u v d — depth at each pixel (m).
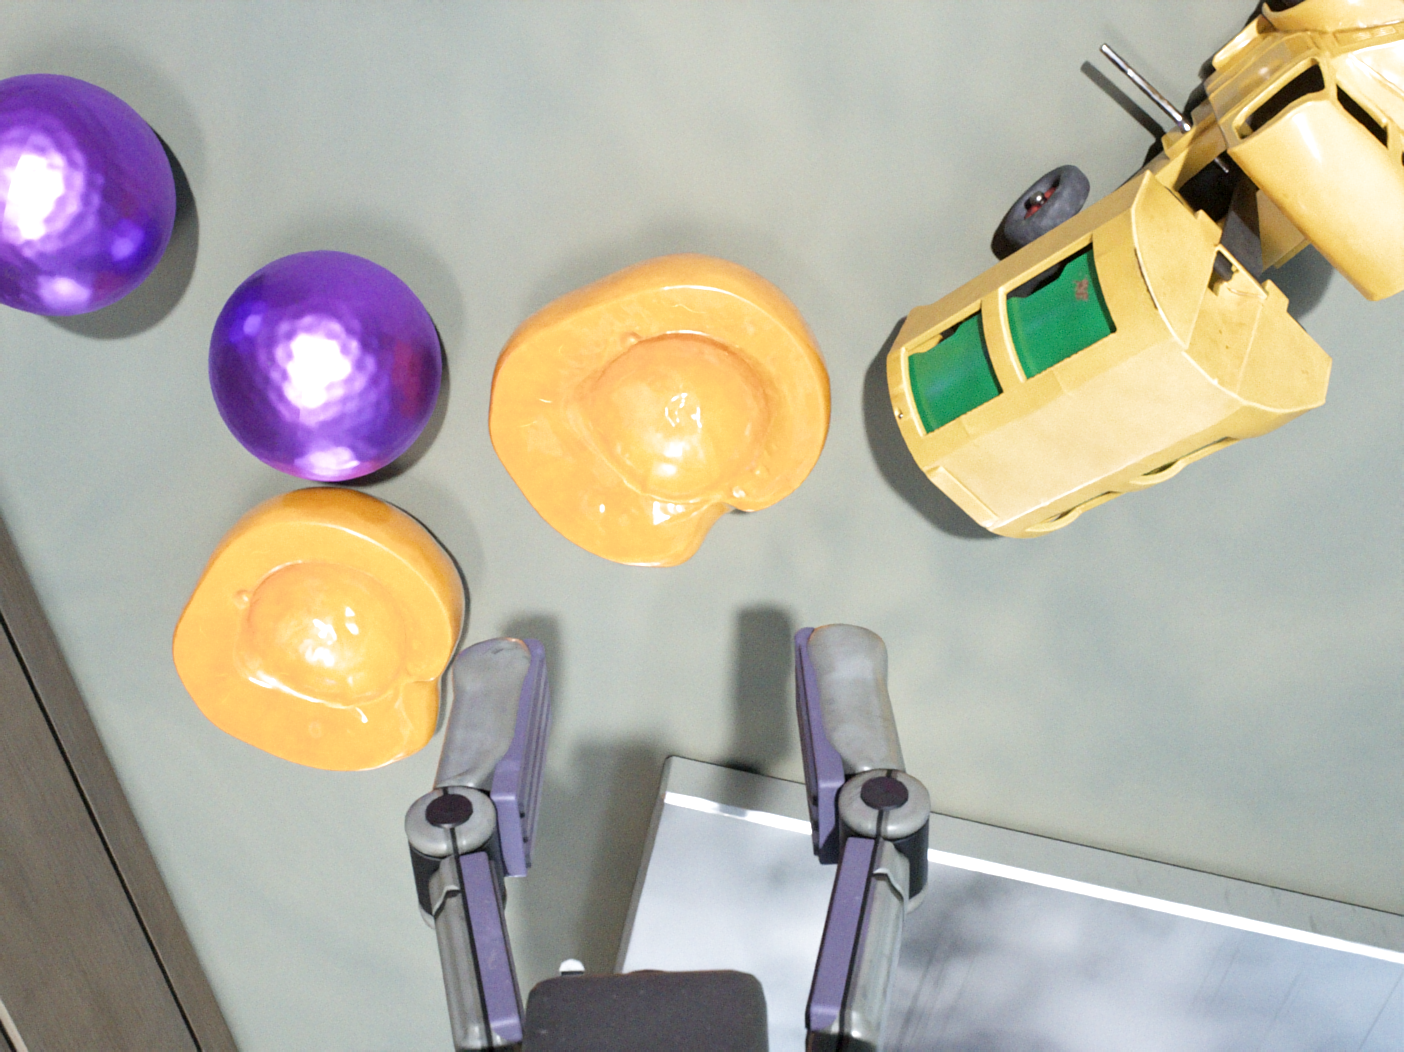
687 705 0.414
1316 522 0.375
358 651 0.393
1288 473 0.369
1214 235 0.307
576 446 0.350
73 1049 0.878
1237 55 0.319
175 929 0.992
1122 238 0.295
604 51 0.337
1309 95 0.288
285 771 0.436
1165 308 0.292
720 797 0.411
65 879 0.887
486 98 0.344
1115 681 0.400
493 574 0.400
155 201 0.333
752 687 0.410
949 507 0.381
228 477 0.394
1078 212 0.329
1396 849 0.417
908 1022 0.437
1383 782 0.407
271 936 0.465
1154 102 0.322
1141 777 0.413
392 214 0.358
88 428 0.390
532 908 0.452
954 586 0.391
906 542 0.386
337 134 0.350
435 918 0.237
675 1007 0.177
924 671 0.403
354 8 0.337
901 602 0.394
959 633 0.397
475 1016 0.217
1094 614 0.391
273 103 0.348
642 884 0.422
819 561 0.391
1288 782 0.410
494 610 0.405
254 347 0.333
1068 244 0.306
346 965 0.468
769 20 0.331
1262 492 0.372
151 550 0.406
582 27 0.335
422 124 0.348
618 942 0.455
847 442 0.375
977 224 0.348
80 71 0.348
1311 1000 0.421
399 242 0.361
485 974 0.223
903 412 0.333
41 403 0.388
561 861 0.443
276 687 0.388
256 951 0.469
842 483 0.380
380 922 0.459
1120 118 0.334
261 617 0.385
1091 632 0.394
